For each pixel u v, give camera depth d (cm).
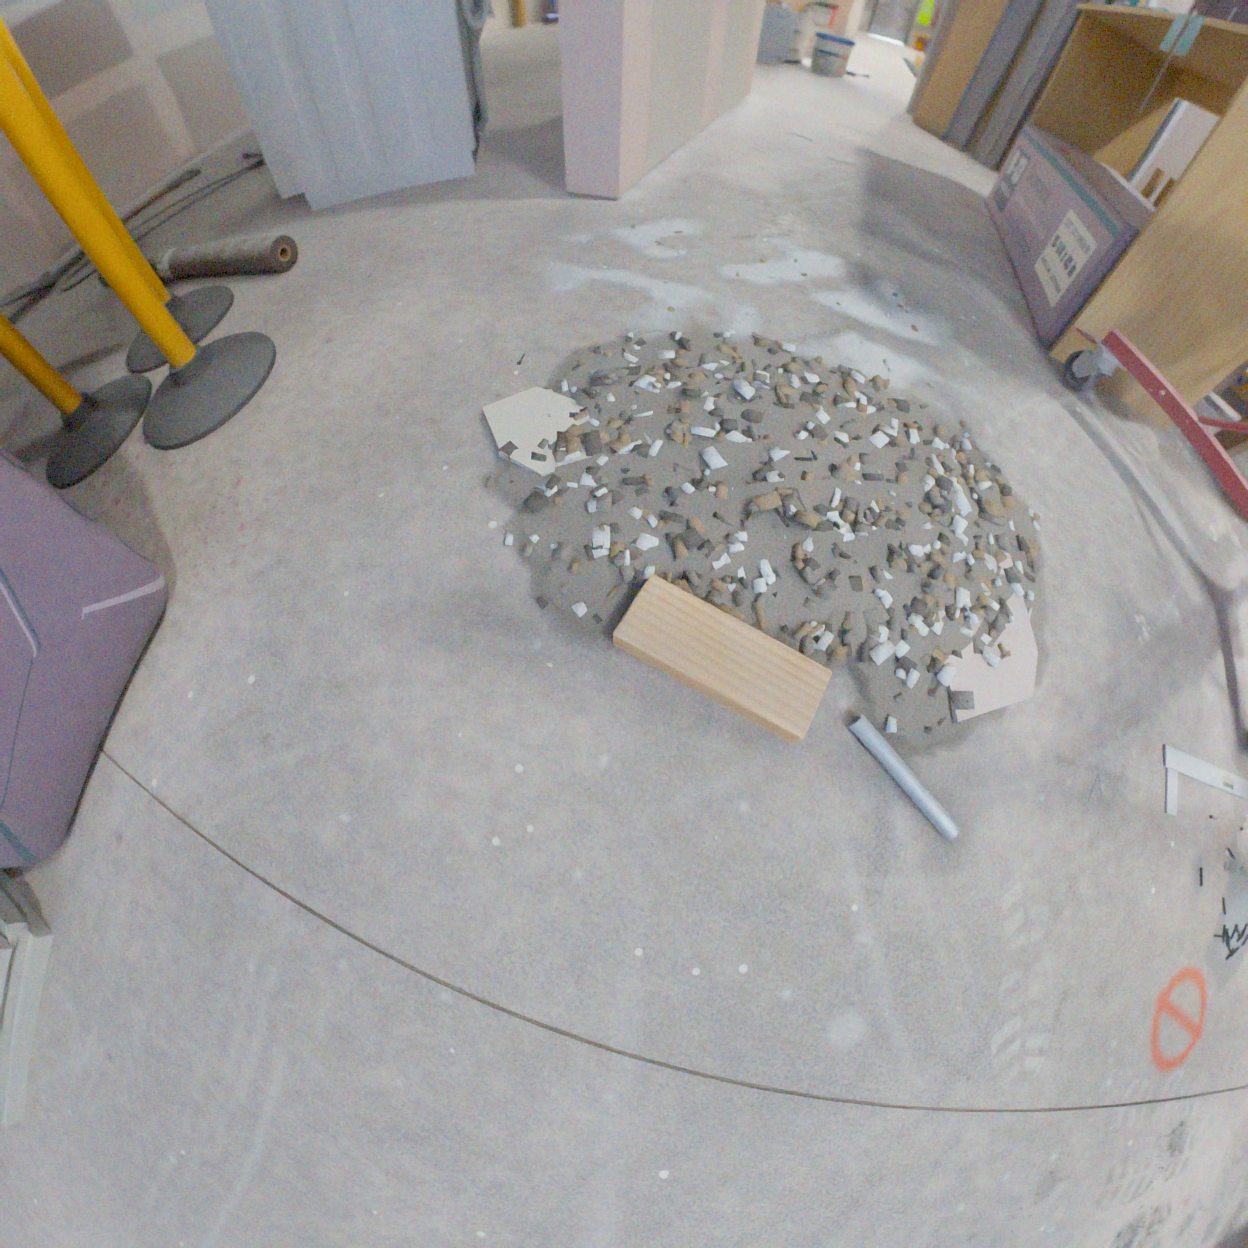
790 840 50.2
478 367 73.8
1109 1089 35.8
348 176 96.7
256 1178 31.2
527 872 48.3
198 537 61.4
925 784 52.5
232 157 142.2
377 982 42.9
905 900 47.6
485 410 68.2
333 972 42.8
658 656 53.2
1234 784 51.0
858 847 49.9
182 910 43.1
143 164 131.5
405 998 42.5
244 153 134.4
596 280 83.9
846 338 80.6
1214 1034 35.9
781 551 59.1
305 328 79.3
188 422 66.8
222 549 60.7
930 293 91.4
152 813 46.9
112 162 115.7
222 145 157.9
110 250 41.2
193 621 56.5
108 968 38.6
